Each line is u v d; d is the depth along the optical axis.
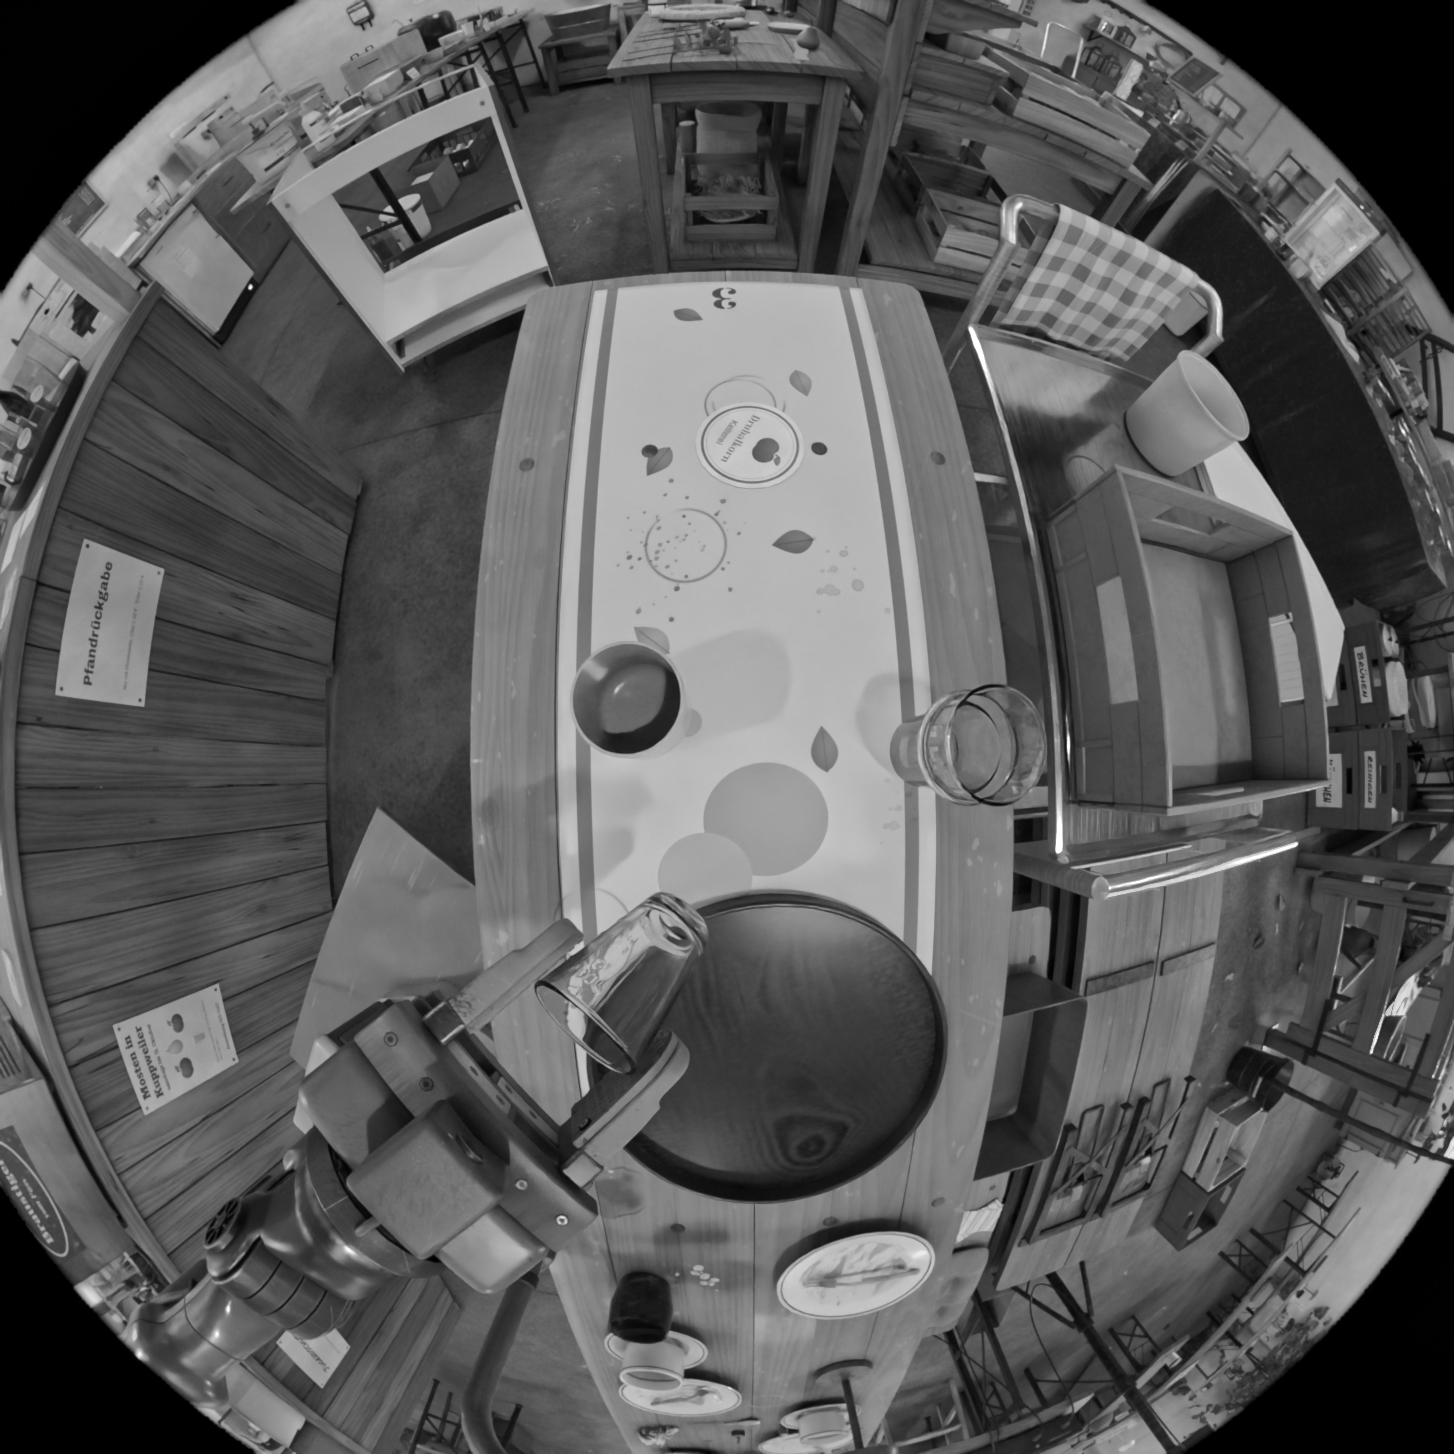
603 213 1.288
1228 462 0.834
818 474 0.397
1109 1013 0.768
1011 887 0.375
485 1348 0.183
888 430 0.401
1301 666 0.302
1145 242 1.170
